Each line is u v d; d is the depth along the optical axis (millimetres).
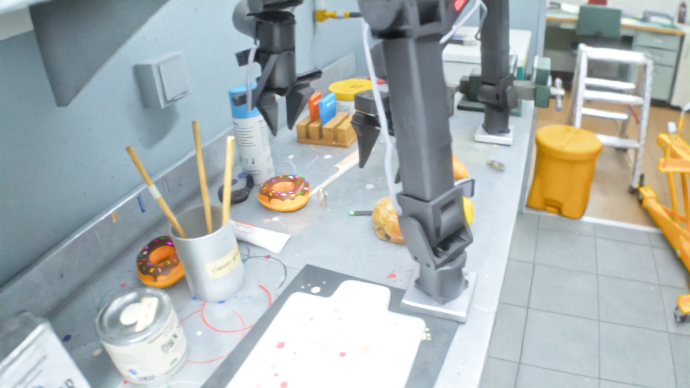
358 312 580
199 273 596
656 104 3648
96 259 684
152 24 747
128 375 490
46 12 507
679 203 2318
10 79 521
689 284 1760
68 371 402
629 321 1632
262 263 699
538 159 2278
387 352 520
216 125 972
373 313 576
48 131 595
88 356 539
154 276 637
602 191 2488
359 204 831
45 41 536
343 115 1091
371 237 741
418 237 529
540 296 1813
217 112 967
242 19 657
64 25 505
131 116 746
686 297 1539
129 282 672
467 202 701
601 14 3361
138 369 481
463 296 582
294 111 746
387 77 482
